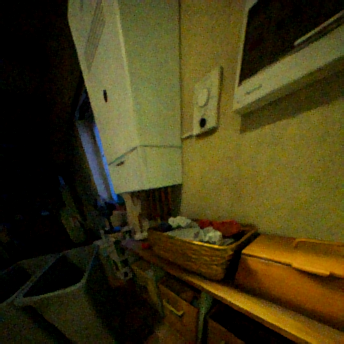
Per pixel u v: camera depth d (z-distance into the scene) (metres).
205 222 0.617
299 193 0.450
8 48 1.278
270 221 0.543
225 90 0.483
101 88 0.577
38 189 4.637
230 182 0.594
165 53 0.501
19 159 4.145
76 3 0.489
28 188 4.324
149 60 0.477
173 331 1.103
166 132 0.611
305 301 0.338
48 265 0.724
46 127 2.725
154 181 0.658
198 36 0.478
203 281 0.533
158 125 0.577
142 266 1.299
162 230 0.705
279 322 0.349
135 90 0.481
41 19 1.202
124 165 0.687
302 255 0.343
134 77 0.466
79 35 0.545
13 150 3.598
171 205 0.934
